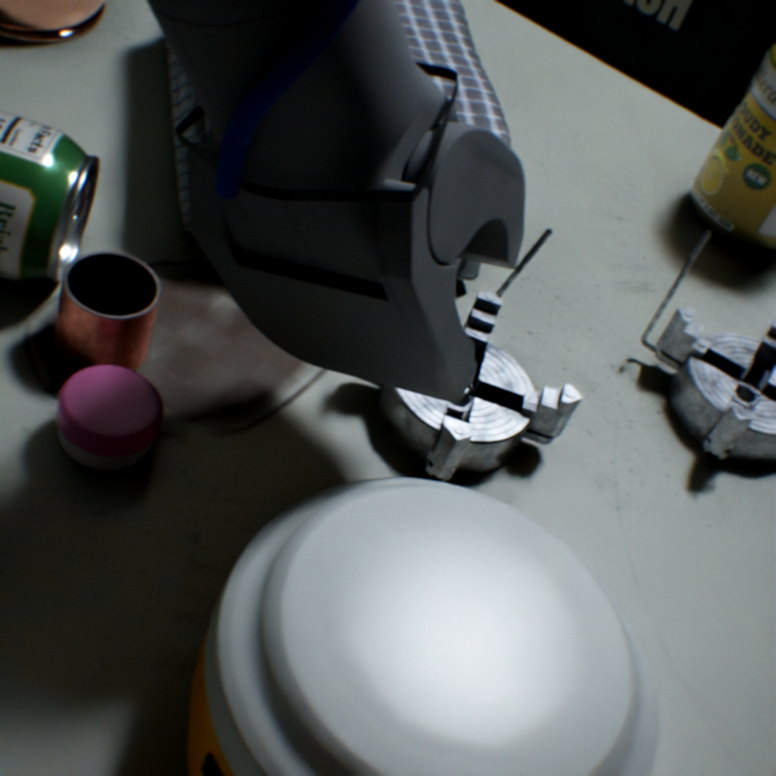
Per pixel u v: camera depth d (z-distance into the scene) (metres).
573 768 0.405
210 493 0.535
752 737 0.528
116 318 0.534
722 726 0.528
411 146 0.422
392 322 0.446
